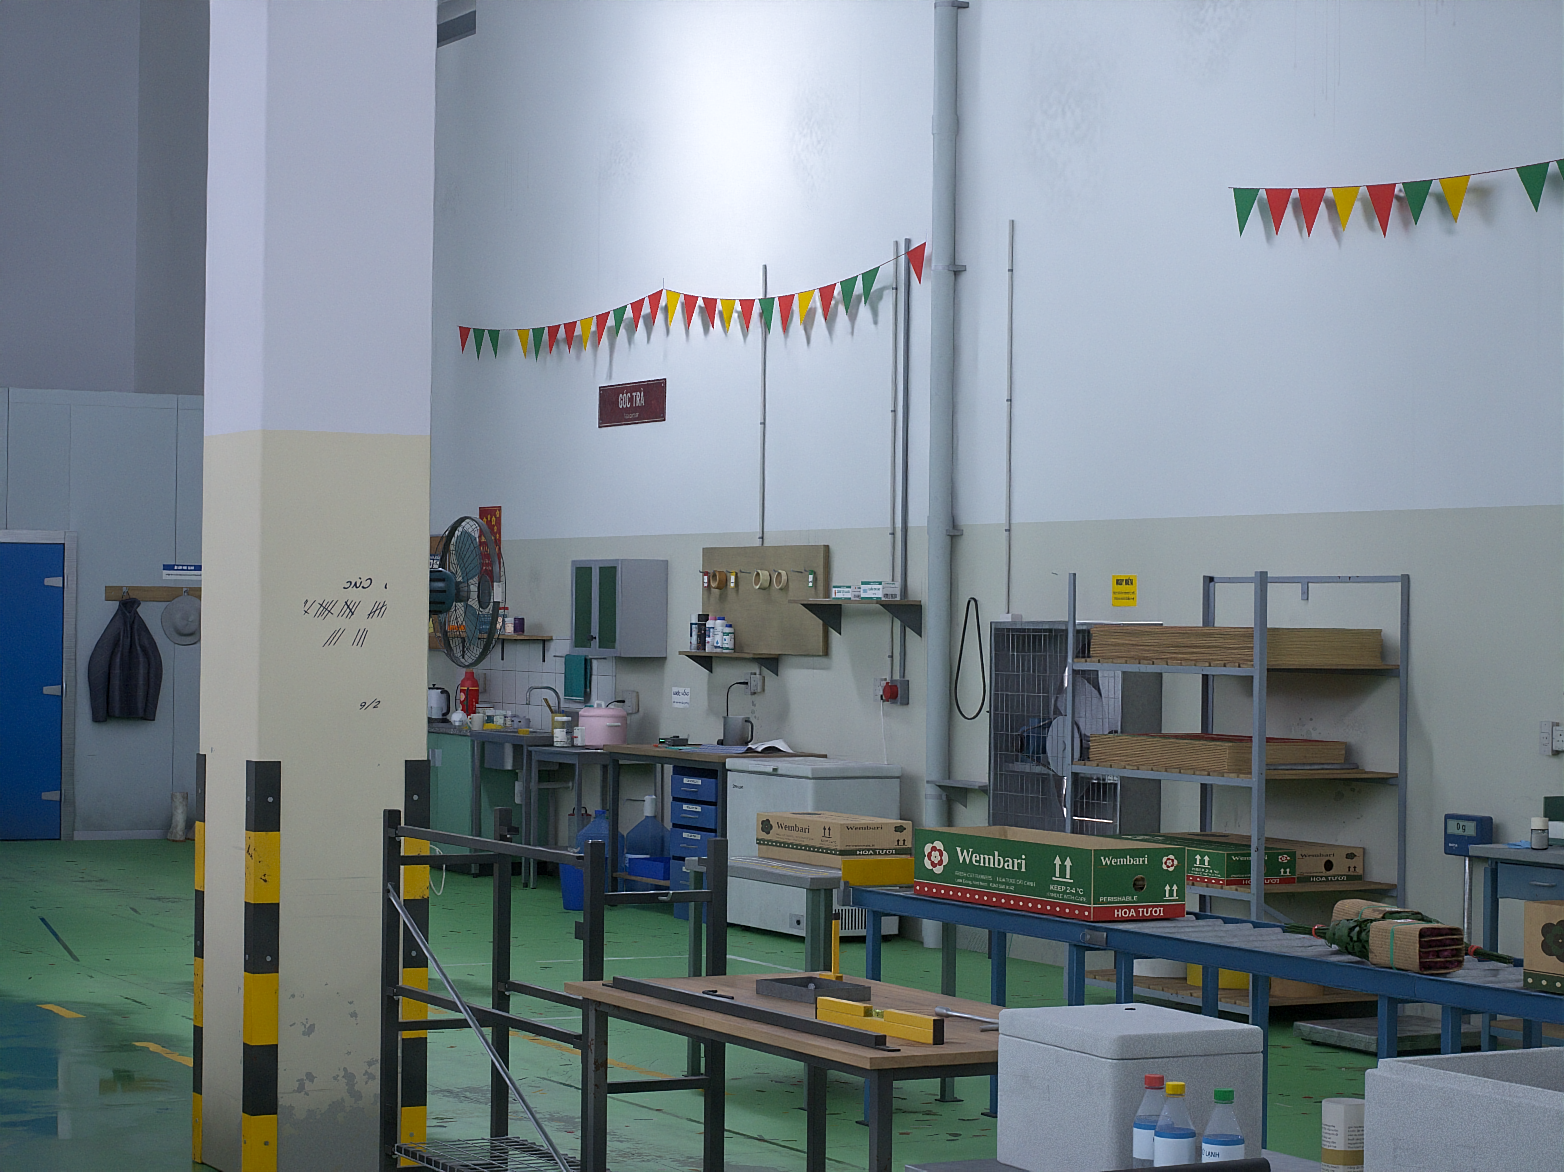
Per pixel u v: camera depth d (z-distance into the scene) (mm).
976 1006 6983
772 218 18117
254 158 9402
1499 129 12880
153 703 23068
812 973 7588
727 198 18587
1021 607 15859
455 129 22040
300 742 9377
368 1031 9468
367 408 9467
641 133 19563
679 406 19076
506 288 21264
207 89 26545
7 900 18239
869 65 17207
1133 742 13873
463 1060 12019
